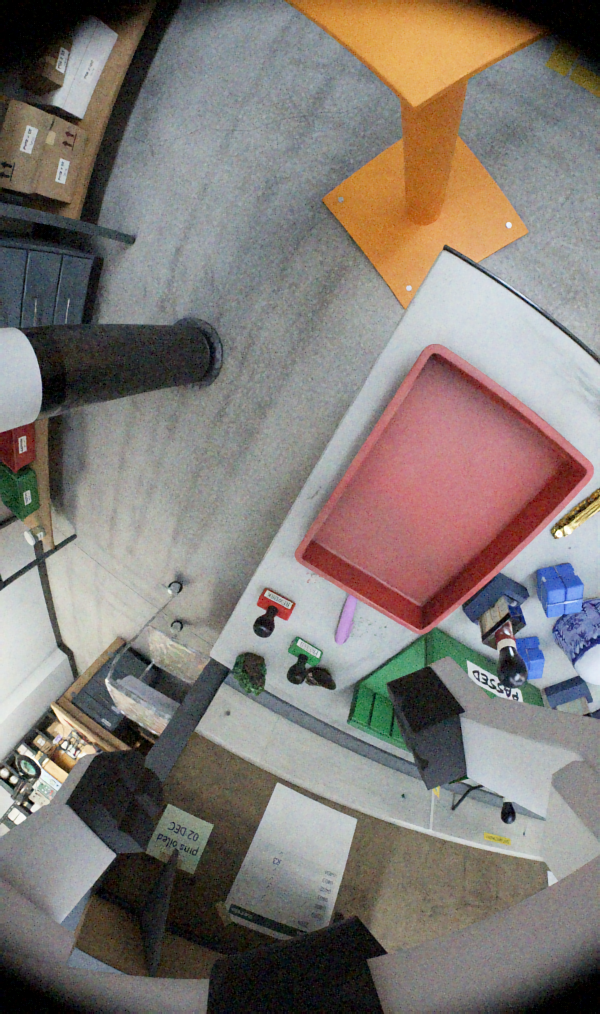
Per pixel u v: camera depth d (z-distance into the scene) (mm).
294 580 414
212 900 322
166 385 1046
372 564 361
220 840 403
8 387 493
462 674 52
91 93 573
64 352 604
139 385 894
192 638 2253
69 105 559
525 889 451
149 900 273
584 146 477
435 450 280
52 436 1751
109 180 917
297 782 521
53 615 3134
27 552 2312
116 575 2208
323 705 546
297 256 938
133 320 1225
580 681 336
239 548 1652
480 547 309
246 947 278
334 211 820
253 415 1282
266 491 1436
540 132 505
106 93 574
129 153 841
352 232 841
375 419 289
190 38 541
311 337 1067
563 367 212
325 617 430
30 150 564
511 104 486
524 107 478
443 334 235
